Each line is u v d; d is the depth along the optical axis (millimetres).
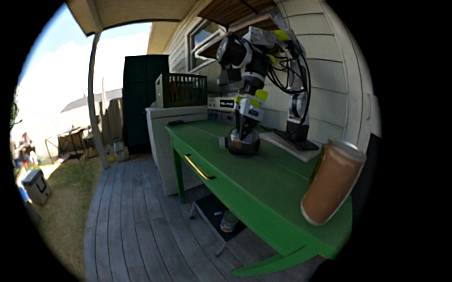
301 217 71
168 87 729
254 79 194
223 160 260
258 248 372
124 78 1371
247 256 338
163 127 762
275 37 157
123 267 198
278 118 538
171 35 1930
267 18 163
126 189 992
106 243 326
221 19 522
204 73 989
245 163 238
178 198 951
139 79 1511
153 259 342
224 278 211
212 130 529
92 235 320
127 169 1379
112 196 840
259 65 186
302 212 77
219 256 386
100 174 1174
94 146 2062
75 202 534
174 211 796
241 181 181
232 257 361
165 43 2333
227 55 176
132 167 1442
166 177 880
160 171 838
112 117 2187
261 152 282
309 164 177
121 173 1268
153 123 719
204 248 461
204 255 406
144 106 1671
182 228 632
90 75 868
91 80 904
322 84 226
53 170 771
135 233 519
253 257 315
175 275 246
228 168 226
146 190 1026
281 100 491
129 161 1624
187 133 493
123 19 750
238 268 245
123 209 722
